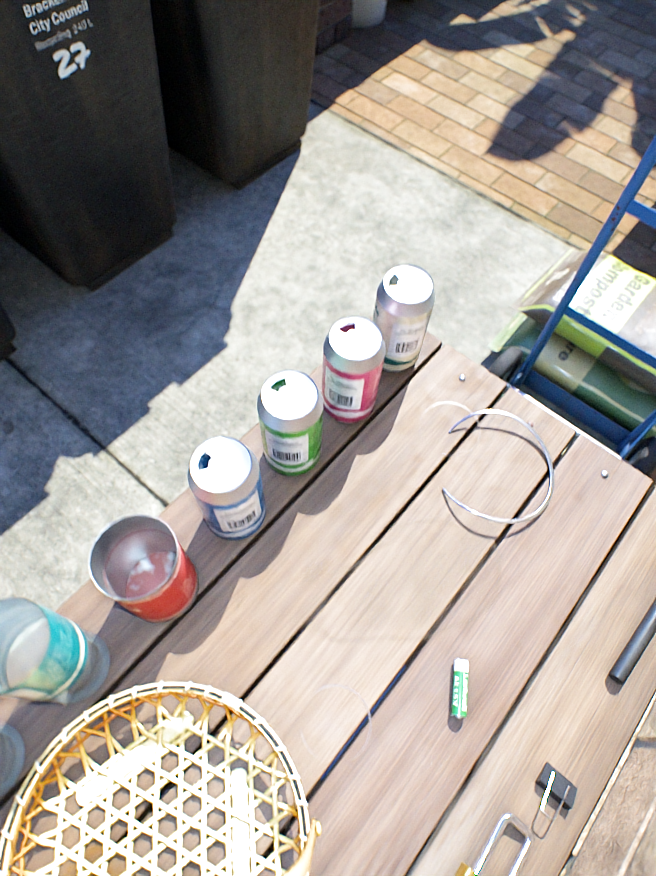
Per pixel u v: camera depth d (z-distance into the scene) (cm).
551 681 54.9
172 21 153.4
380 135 218.3
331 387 61.5
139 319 172.2
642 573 60.2
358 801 49.7
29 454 149.8
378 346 57.4
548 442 67.4
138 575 58.2
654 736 50.1
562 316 137.6
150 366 164.2
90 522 141.5
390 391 70.1
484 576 59.5
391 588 58.6
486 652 56.0
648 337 146.7
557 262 170.1
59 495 144.6
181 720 52.0
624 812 46.5
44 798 49.1
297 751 51.4
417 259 187.8
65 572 135.5
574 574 59.9
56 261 161.9
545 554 60.9
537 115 227.6
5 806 48.7
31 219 146.5
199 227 191.6
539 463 66.0
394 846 48.3
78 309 173.3
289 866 47.4
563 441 67.5
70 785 49.4
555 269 168.5
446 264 187.1
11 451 150.0
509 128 223.3
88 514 142.5
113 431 153.8
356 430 67.5
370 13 249.2
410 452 66.2
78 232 156.1
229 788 49.6
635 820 44.5
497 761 51.5
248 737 51.8
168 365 164.6
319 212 196.9
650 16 267.0
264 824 48.7
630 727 53.2
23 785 45.4
